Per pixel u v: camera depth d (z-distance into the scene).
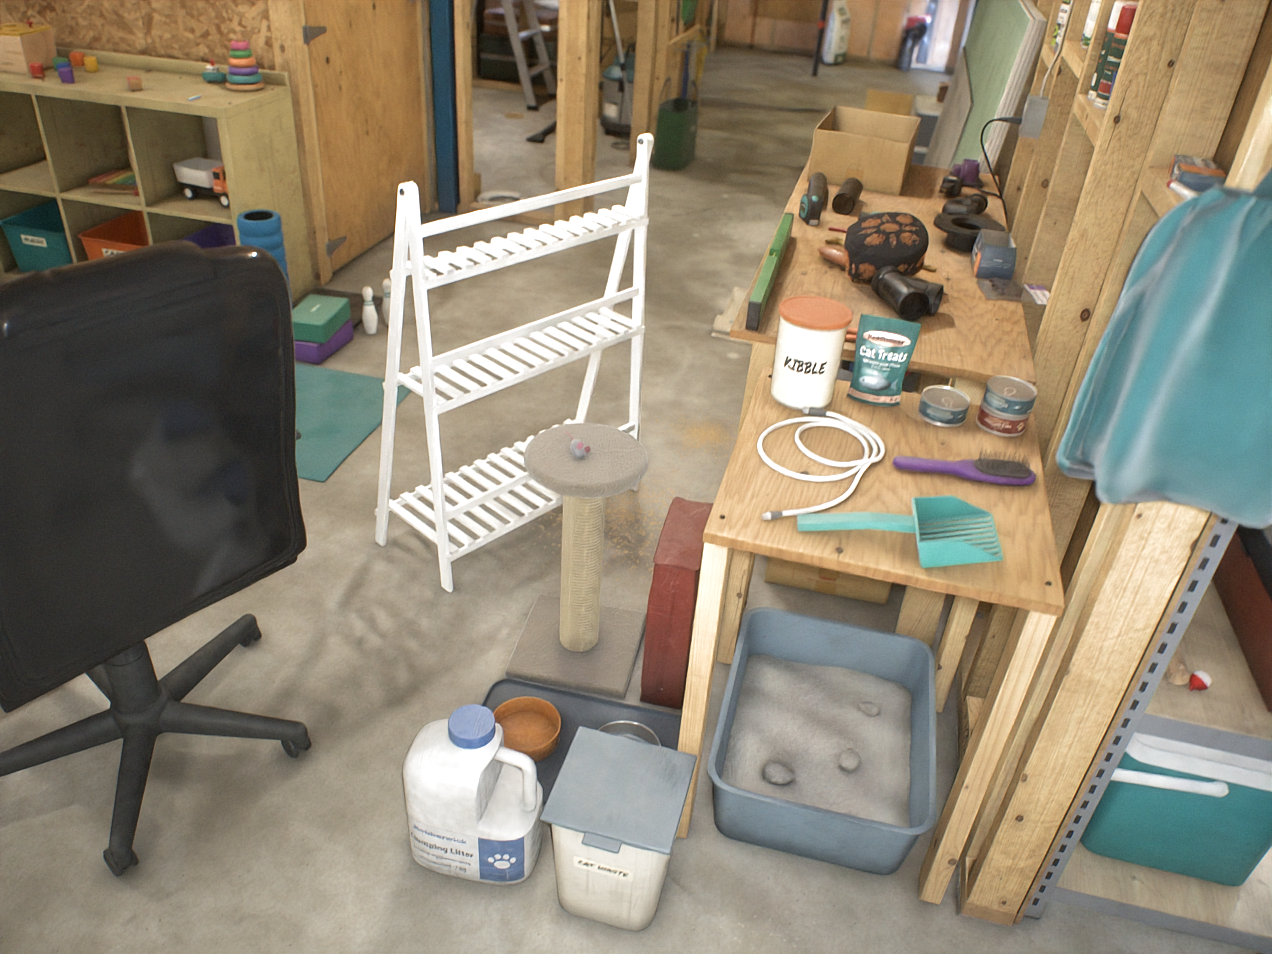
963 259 2.344
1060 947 1.662
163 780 1.831
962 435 1.693
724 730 1.842
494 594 2.350
